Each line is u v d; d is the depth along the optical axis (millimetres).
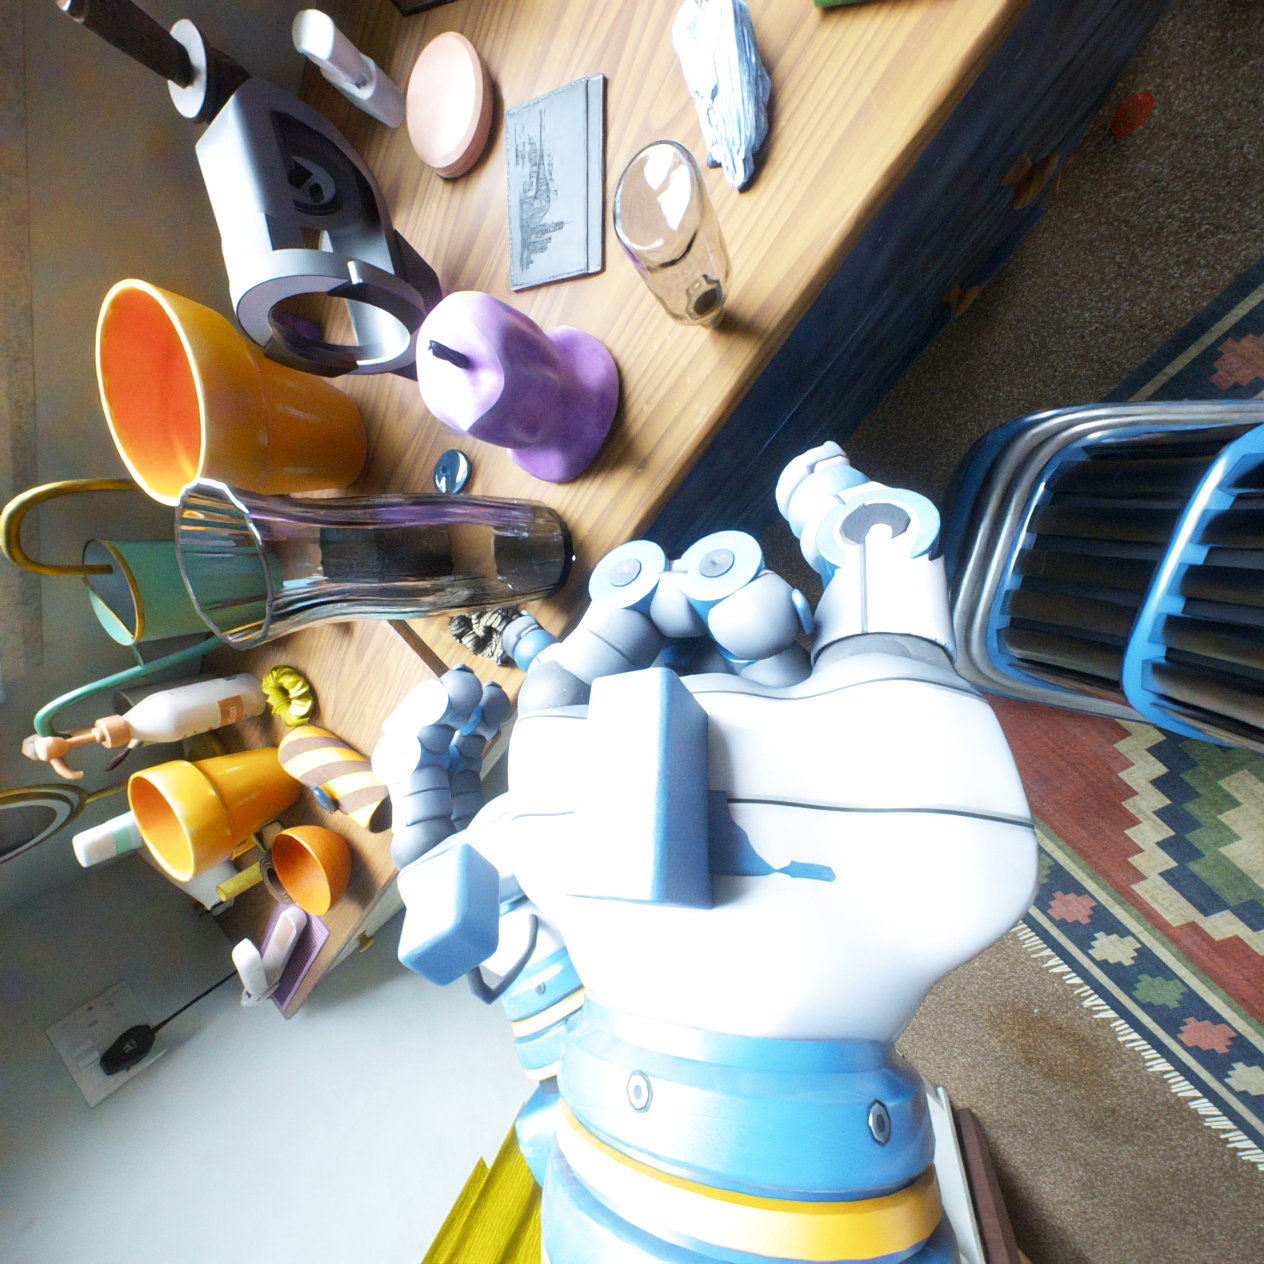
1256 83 597
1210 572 376
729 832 65
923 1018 1083
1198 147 628
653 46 242
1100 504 530
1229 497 383
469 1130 888
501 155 290
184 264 380
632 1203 51
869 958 60
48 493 346
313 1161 752
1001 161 368
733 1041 57
